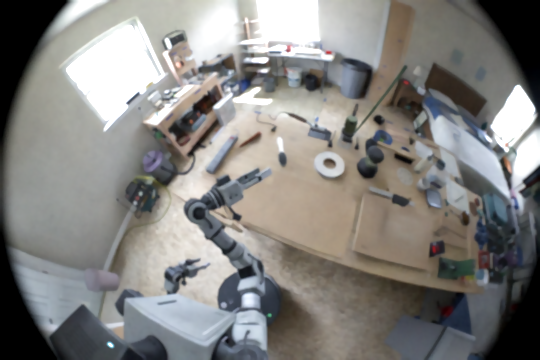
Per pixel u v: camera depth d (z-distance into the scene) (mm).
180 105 1575
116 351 63
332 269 1270
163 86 1612
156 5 752
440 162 731
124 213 1633
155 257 1446
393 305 971
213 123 2472
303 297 1177
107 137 1149
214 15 1579
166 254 1462
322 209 687
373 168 697
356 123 691
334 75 2646
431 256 463
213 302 1201
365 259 558
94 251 1142
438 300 819
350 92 2387
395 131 968
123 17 537
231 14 1831
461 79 1043
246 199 751
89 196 1065
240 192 453
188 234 1568
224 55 2039
